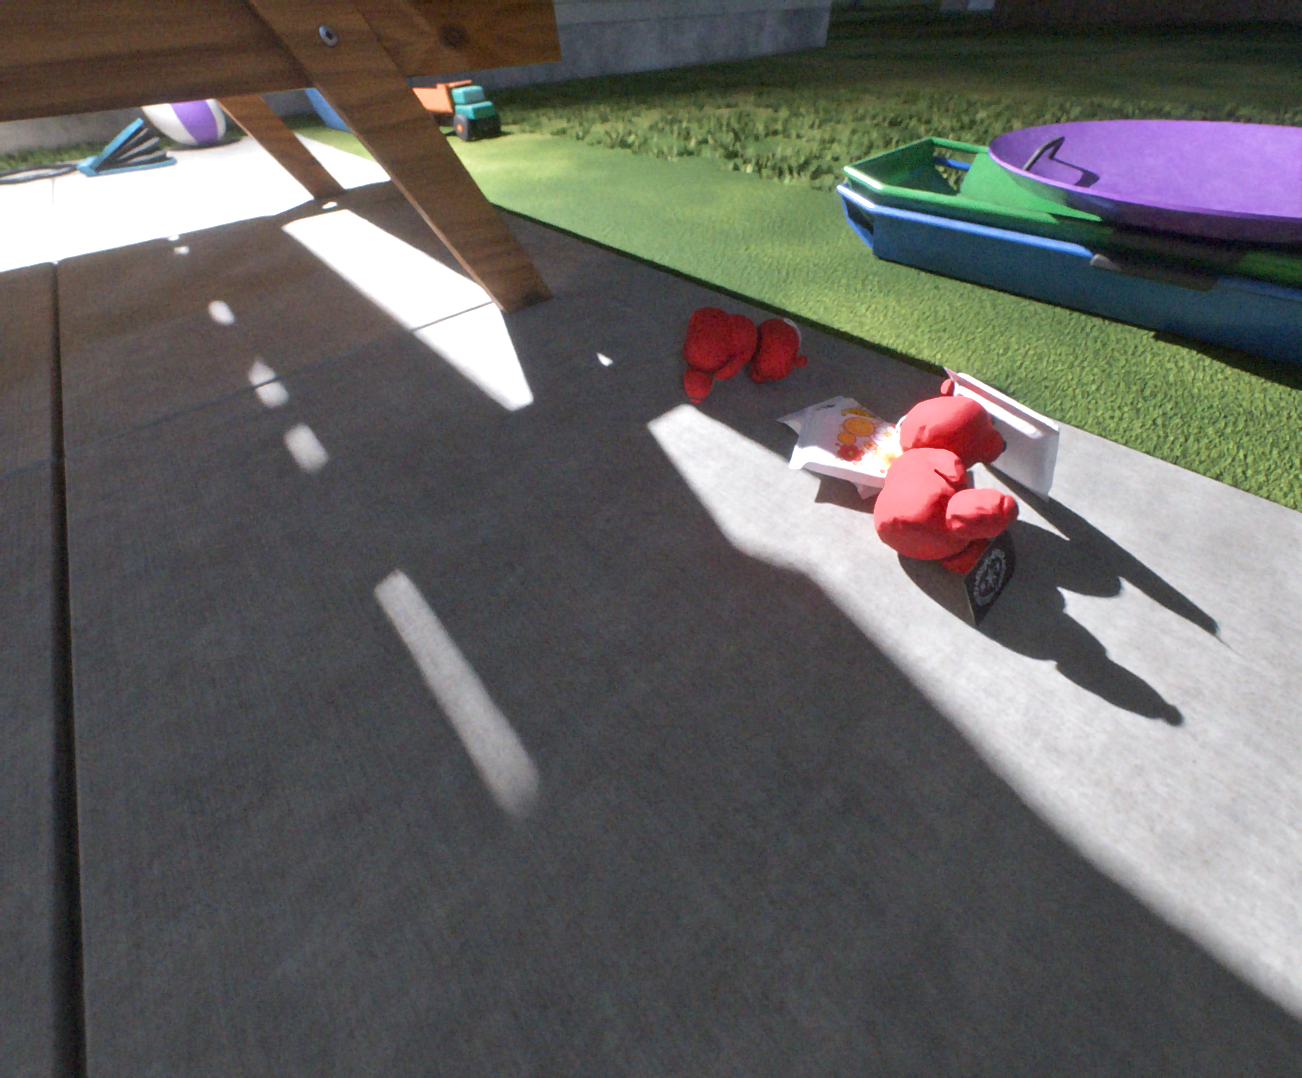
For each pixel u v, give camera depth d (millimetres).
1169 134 860
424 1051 241
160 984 262
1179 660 366
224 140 2276
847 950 261
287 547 479
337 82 541
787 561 444
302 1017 251
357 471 556
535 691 368
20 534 505
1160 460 519
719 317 573
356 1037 246
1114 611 396
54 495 549
